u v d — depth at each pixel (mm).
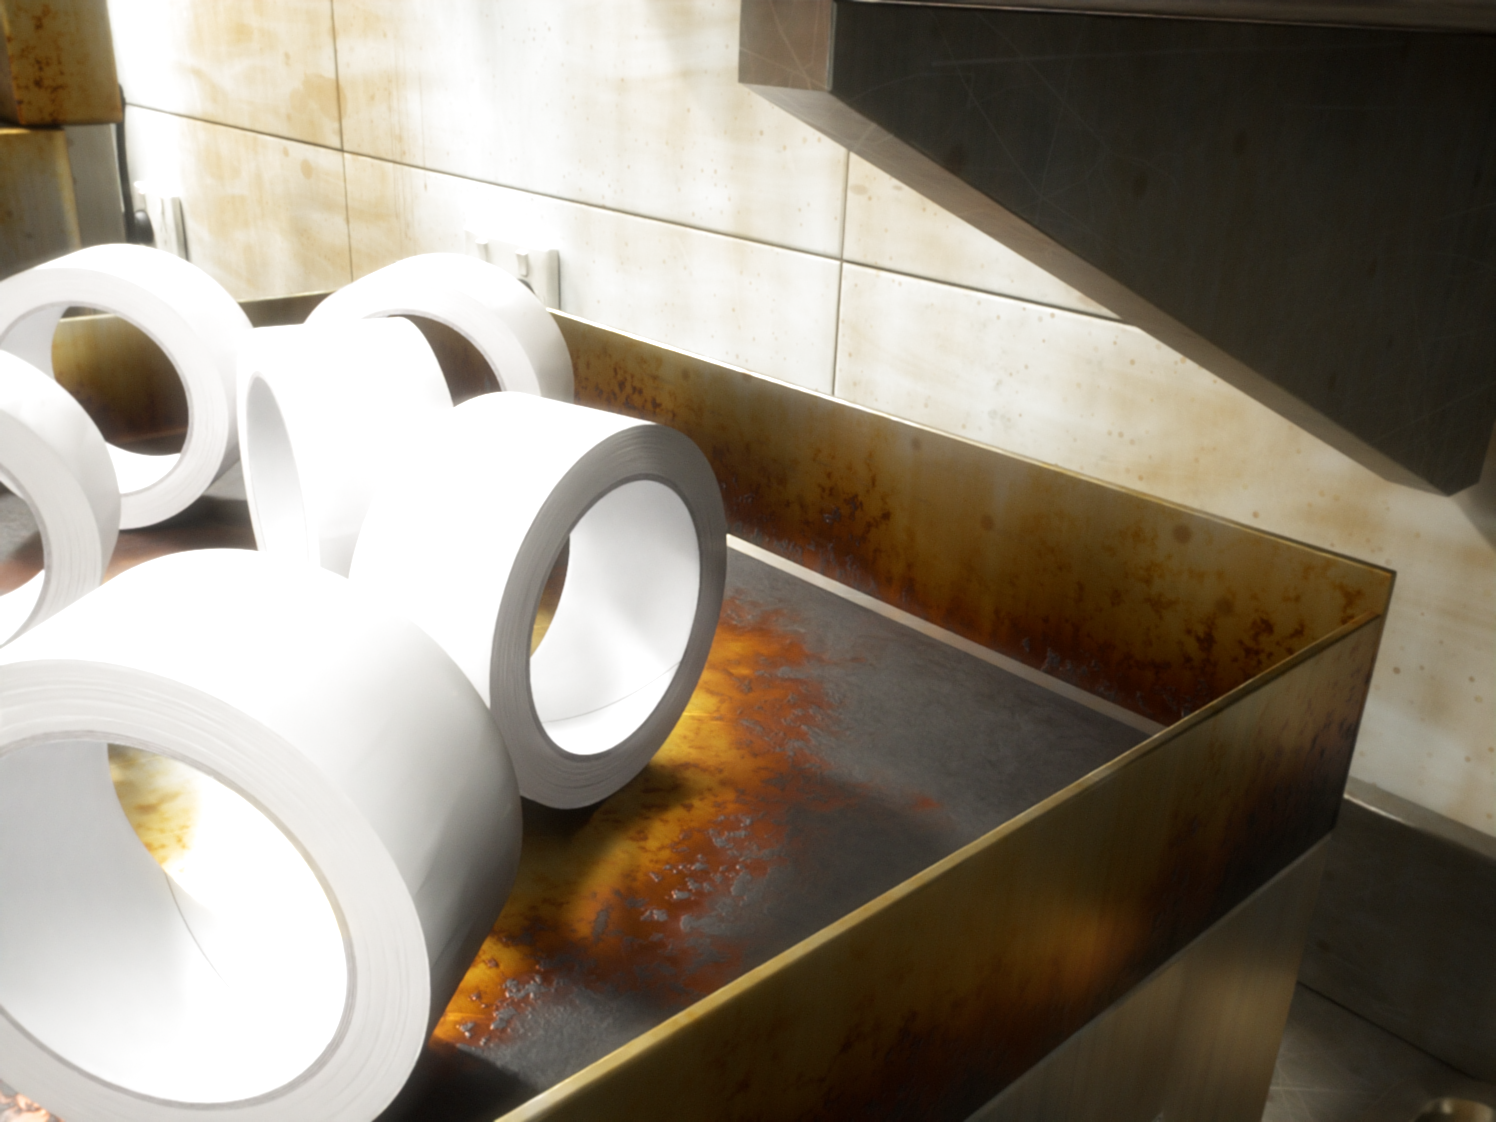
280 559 255
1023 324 662
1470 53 390
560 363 555
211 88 1321
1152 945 329
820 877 346
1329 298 378
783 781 389
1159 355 609
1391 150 375
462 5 963
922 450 480
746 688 441
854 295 742
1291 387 379
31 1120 262
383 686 238
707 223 820
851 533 517
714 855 353
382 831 219
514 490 325
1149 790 299
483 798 251
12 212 927
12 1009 248
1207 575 407
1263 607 396
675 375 574
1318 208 357
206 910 292
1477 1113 515
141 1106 251
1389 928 564
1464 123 403
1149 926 324
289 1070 246
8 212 926
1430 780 560
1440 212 411
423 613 325
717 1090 219
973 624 481
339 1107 242
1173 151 302
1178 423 610
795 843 360
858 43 227
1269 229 342
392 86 1062
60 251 955
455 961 240
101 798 281
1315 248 363
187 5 1319
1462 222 425
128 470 566
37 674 217
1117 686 441
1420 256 411
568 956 314
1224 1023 384
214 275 1427
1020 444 680
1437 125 390
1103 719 431
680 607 397
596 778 369
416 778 232
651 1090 207
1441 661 546
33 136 922
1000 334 673
